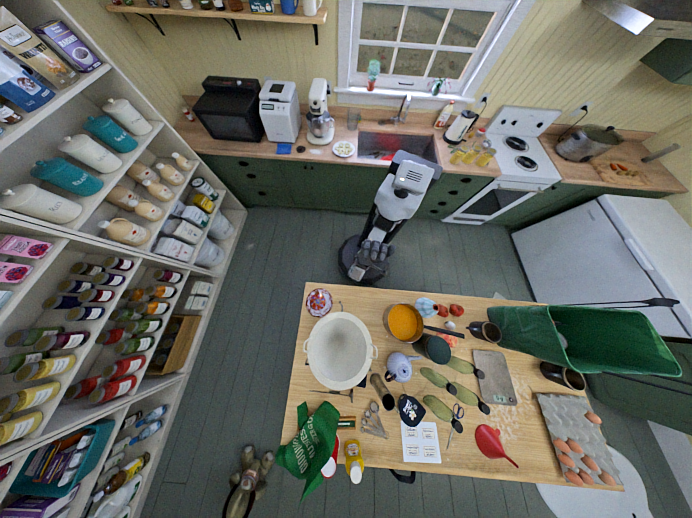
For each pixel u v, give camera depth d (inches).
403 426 29.34
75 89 29.18
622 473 51.77
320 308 32.65
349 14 41.33
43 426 29.12
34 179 33.43
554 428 29.25
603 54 44.26
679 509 49.75
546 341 25.07
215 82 50.48
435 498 49.31
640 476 52.26
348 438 28.58
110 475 45.40
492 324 33.03
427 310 32.59
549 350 24.60
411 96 55.08
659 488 51.34
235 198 74.64
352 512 47.86
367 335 20.85
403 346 34.23
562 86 50.97
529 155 58.39
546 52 44.85
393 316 34.67
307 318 35.85
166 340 54.08
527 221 78.87
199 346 62.53
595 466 26.39
